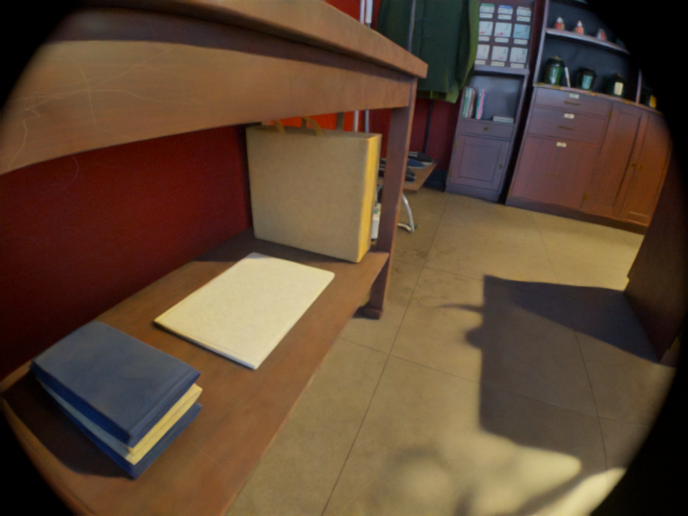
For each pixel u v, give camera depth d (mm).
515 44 1971
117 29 136
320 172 829
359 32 344
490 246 1646
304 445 686
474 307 1166
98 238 644
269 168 887
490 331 1048
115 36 137
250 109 247
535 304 1192
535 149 2018
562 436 697
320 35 270
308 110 331
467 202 2306
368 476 628
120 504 335
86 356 436
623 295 1260
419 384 848
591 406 768
